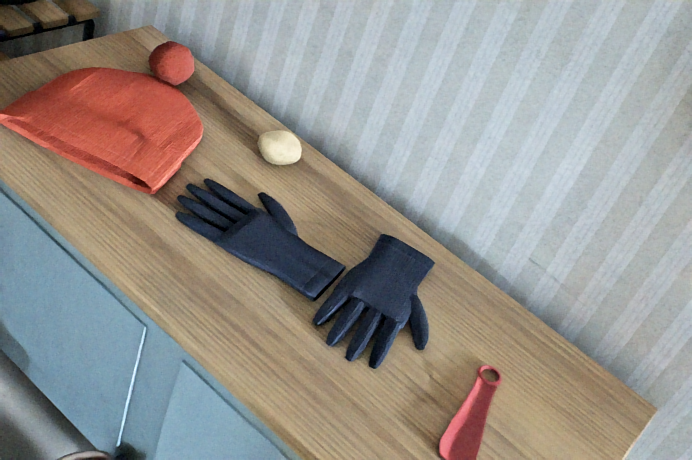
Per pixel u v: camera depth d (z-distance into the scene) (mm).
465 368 1010
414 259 1108
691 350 1042
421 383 972
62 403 1214
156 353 1019
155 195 1073
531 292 1154
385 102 1189
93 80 1177
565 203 1075
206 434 1008
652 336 1067
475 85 1094
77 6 1443
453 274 1132
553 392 1024
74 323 1105
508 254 1155
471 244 1186
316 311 1007
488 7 1044
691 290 1015
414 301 1050
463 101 1113
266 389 900
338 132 1260
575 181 1056
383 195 1251
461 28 1077
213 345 923
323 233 1115
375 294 1036
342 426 894
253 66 1317
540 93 1043
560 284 1122
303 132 1303
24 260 1126
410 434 913
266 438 942
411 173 1205
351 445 880
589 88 1003
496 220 1147
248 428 952
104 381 1111
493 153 1113
